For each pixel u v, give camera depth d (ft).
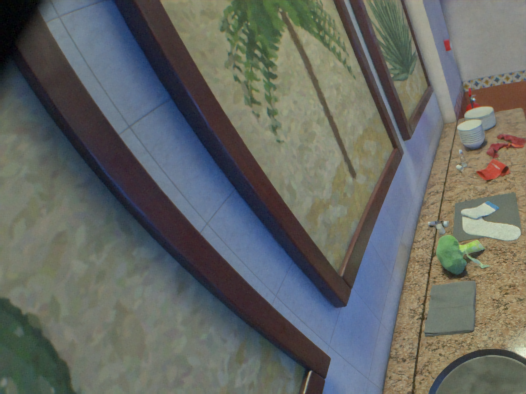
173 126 1.001
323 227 2.267
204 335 1.196
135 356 0.826
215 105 1.142
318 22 2.002
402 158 4.206
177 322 1.050
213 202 1.321
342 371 2.463
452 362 3.032
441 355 3.188
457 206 4.624
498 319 3.294
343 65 2.492
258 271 1.667
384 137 3.464
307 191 2.072
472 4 6.342
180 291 1.076
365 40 3.003
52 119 0.384
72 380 0.544
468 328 3.262
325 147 2.288
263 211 1.618
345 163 2.603
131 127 0.775
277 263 1.839
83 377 0.590
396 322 3.572
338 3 2.200
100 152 0.601
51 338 0.480
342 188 2.553
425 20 4.934
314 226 2.154
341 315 2.546
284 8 1.553
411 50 4.603
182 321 1.078
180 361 1.045
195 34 0.927
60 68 0.327
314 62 2.036
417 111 4.608
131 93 0.726
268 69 1.541
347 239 2.609
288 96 1.784
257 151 1.555
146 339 0.886
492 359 3.023
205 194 1.263
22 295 0.375
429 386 3.012
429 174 5.465
